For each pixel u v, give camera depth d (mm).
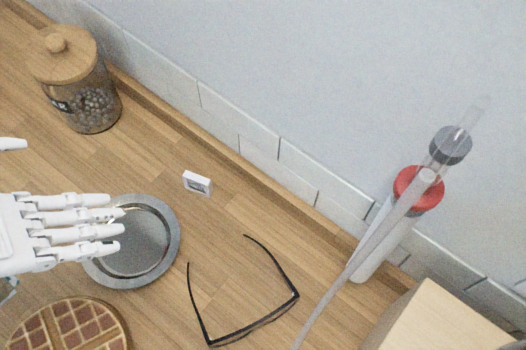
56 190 837
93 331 701
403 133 486
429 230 594
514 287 553
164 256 774
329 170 640
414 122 463
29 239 420
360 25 416
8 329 741
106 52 867
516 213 466
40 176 848
